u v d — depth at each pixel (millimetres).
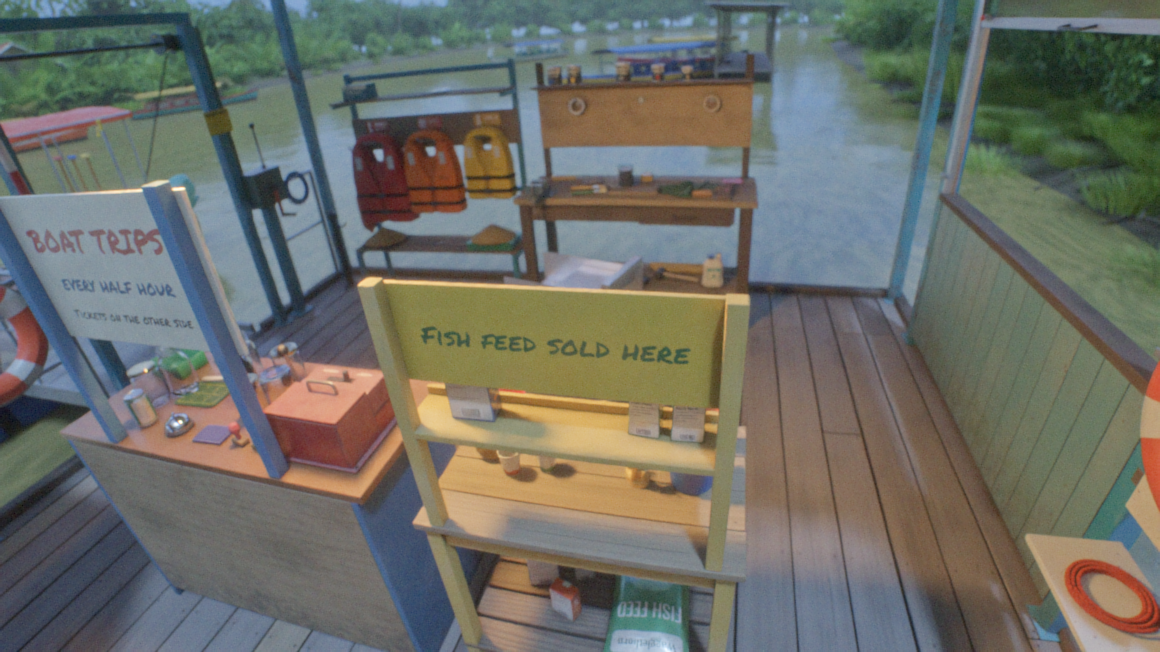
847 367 3069
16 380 2283
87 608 1931
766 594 1886
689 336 910
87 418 1640
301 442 1375
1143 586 1217
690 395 967
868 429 2601
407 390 1105
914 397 2782
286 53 3845
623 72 3269
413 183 3913
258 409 1285
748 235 3177
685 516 1270
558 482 1395
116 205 1090
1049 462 1727
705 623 1597
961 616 1733
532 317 965
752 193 3199
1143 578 1256
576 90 3490
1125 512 1355
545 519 1290
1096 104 8525
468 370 1061
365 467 1391
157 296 1199
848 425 2640
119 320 1283
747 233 3172
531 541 1235
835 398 2833
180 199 1037
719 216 3175
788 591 1888
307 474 1375
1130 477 1346
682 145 3506
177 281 1156
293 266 4196
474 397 1129
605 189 3381
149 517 1698
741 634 1763
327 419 1315
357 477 1359
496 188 3782
